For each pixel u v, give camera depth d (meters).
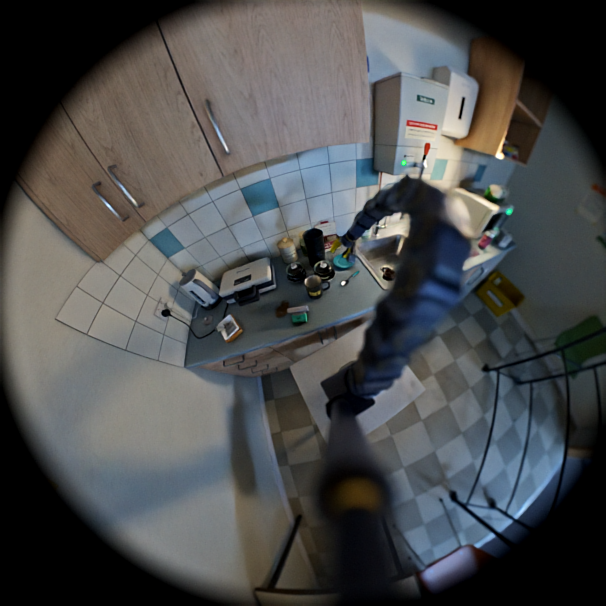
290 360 1.002
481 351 1.020
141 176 0.203
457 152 0.533
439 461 0.644
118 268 0.367
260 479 0.630
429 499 0.479
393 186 0.194
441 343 1.188
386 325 0.157
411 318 0.129
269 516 0.454
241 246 0.797
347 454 0.068
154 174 0.218
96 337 0.241
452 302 0.115
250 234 0.757
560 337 0.446
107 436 0.153
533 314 0.819
